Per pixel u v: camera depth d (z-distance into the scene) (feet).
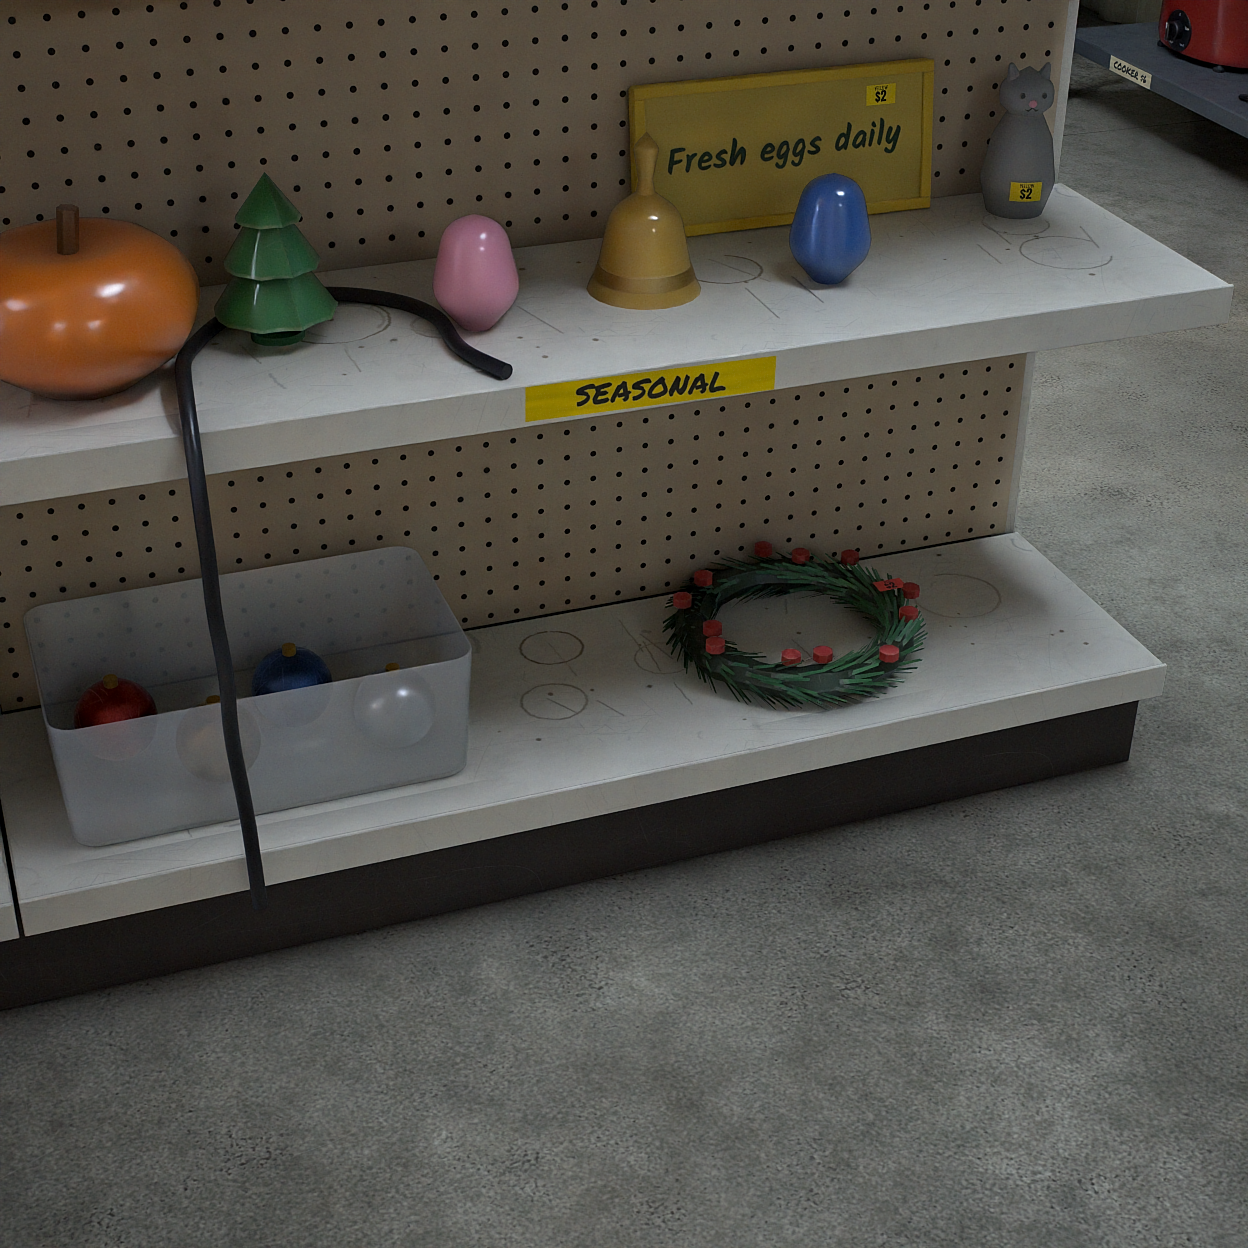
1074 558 7.442
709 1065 5.146
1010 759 6.131
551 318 5.141
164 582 5.720
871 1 5.587
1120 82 12.790
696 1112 5.003
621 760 5.567
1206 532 7.626
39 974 5.270
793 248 5.305
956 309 5.218
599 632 6.147
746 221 5.683
